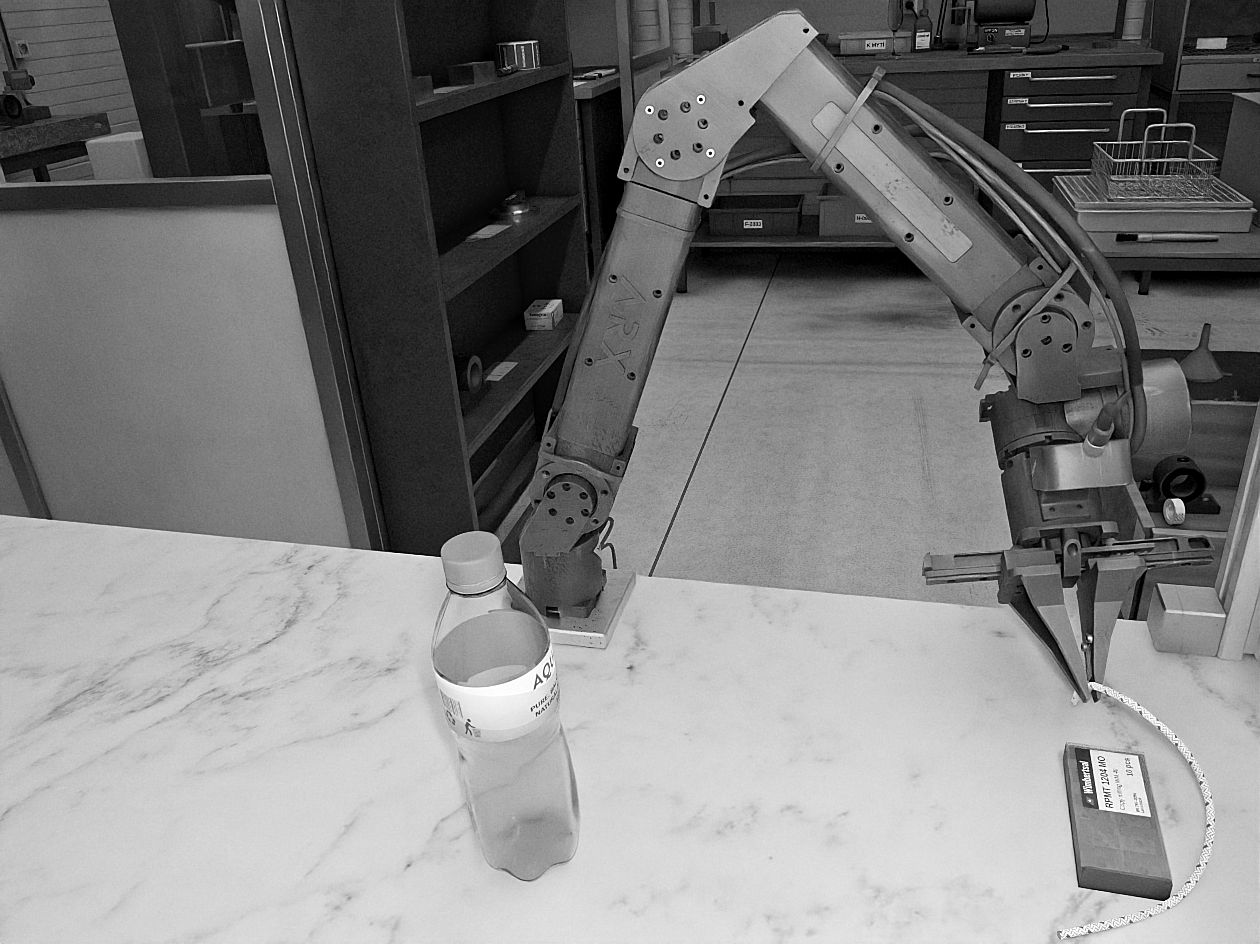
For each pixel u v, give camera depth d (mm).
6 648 775
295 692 705
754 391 3170
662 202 599
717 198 4456
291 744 655
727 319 3851
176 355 1901
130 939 521
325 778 624
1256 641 669
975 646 704
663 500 2544
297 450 1934
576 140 2506
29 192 1800
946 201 578
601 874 544
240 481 2005
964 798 576
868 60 3688
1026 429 625
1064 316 581
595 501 700
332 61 1626
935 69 3557
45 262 1877
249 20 1556
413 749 644
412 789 611
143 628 790
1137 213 2220
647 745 634
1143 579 1668
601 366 654
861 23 4170
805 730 638
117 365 1947
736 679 688
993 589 2093
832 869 537
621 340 643
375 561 863
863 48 3988
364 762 635
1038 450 551
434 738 652
